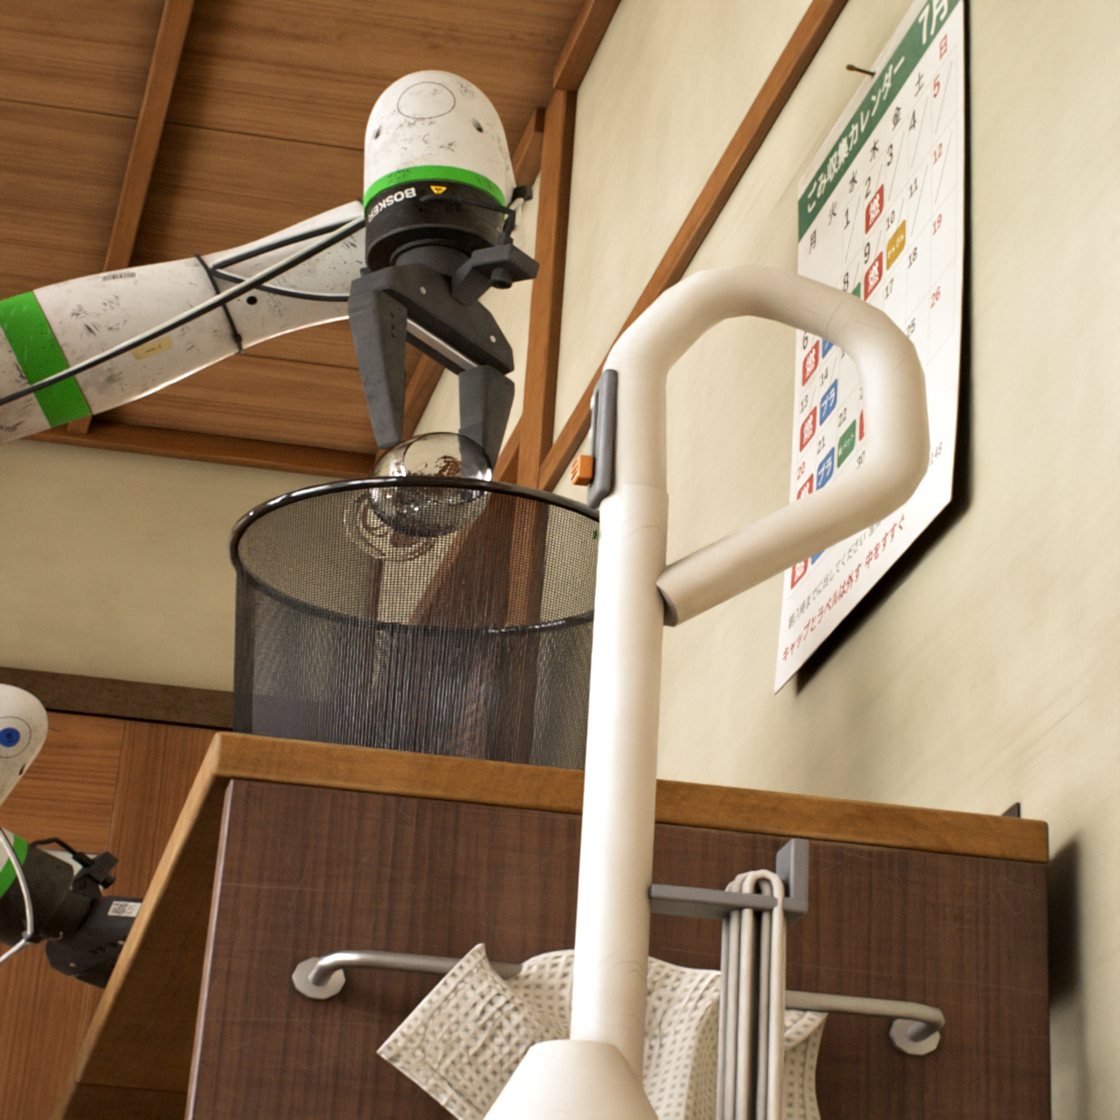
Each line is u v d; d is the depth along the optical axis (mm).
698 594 1495
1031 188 2008
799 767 2308
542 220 3783
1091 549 1787
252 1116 1544
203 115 3962
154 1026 2124
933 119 2236
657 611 1487
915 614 2093
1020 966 1673
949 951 1669
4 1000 4301
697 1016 1547
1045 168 1987
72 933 2819
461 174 2347
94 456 4811
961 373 2086
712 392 2801
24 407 2452
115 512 4772
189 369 2496
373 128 2401
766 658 2455
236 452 4835
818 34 2609
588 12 3636
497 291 4150
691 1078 1519
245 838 1615
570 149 3752
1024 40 2077
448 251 2331
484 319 2342
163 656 4673
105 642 4664
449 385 4438
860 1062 1627
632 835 1424
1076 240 1905
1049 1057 1651
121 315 2451
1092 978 1672
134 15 3754
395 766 1652
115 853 4438
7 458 4778
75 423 4758
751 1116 1391
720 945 1642
